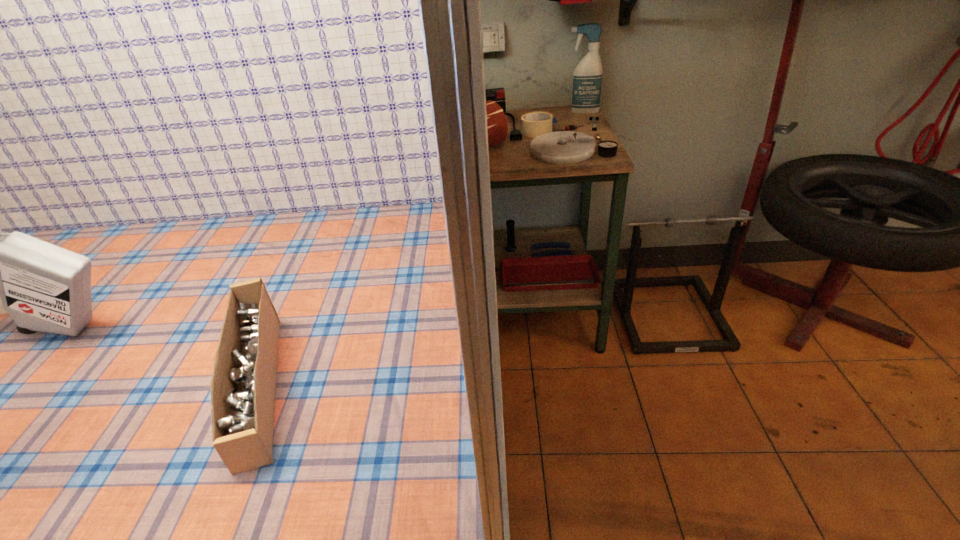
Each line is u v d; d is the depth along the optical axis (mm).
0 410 849
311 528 626
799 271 1990
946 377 1517
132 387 862
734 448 1396
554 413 1553
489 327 307
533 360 1743
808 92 1640
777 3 1489
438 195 1301
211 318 1000
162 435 770
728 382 1583
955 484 1256
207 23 1064
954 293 1804
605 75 1641
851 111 1670
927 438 1363
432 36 206
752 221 1947
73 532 653
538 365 1722
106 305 1074
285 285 1068
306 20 1054
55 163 1281
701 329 1784
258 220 1329
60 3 1050
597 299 1604
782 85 1552
